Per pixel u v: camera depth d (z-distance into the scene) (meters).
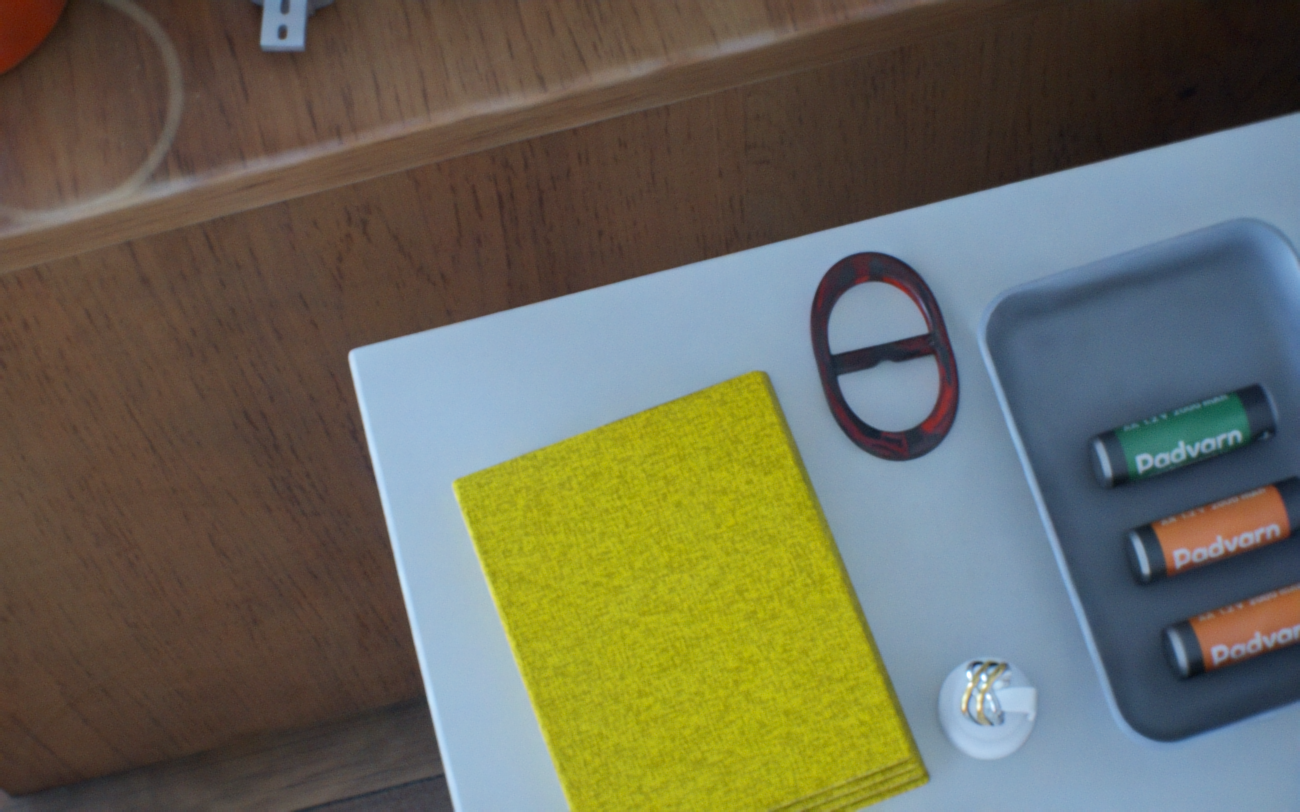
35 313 0.942
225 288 0.963
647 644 0.744
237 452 1.116
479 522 0.756
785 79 0.919
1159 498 0.765
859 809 0.742
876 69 0.929
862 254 0.787
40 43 0.838
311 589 1.311
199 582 1.259
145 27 0.850
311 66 0.844
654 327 0.788
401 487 0.777
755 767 0.733
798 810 0.734
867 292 0.789
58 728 1.427
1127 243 0.790
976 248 0.791
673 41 0.842
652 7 0.845
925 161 1.014
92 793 1.537
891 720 0.735
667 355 0.785
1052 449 0.770
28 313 0.940
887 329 0.785
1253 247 0.775
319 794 1.532
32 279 0.916
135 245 0.912
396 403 0.784
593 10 0.846
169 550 1.208
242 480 1.148
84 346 0.979
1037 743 0.748
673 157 0.955
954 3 0.848
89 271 0.922
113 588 1.237
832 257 0.792
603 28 0.844
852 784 0.735
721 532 0.753
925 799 0.745
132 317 0.966
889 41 0.862
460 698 0.758
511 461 0.761
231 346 1.013
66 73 0.847
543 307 0.791
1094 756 0.746
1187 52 0.979
